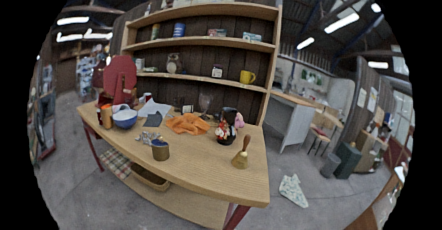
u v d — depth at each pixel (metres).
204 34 0.866
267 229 0.710
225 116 0.484
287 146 2.131
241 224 0.771
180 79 1.057
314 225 0.631
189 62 0.983
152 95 1.197
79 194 0.419
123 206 0.646
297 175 1.384
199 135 0.568
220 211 0.720
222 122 0.503
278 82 5.377
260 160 0.453
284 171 1.464
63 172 0.414
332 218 0.617
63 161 0.524
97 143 1.205
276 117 2.381
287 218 0.793
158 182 0.843
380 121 0.870
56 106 1.491
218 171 0.374
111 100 0.785
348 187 0.972
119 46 1.098
